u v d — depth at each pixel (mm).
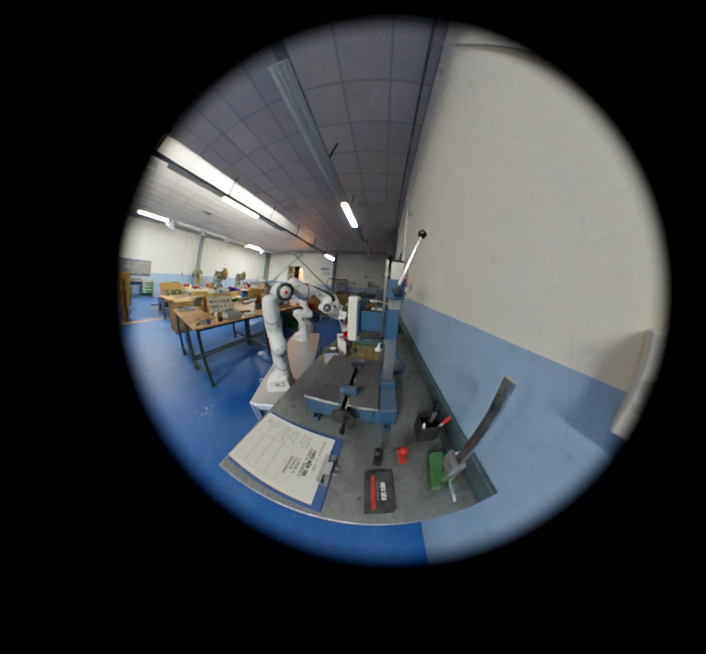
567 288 92
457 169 407
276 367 518
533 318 156
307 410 322
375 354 962
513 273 216
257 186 1588
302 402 353
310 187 2286
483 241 323
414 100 556
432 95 419
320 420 298
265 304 499
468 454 105
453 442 228
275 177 1582
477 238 352
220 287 3689
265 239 5279
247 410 468
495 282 277
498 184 214
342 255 9924
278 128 588
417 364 831
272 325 523
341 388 386
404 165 1832
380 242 6845
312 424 267
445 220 603
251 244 5629
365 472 139
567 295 92
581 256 65
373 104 624
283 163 1305
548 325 121
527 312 172
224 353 924
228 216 2128
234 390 556
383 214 3932
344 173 2024
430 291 812
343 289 9824
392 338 483
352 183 2388
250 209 1784
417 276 1204
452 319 498
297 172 1678
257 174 1260
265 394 402
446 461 129
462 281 449
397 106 659
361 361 614
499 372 209
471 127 217
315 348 1185
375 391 431
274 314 537
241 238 4324
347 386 404
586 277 60
